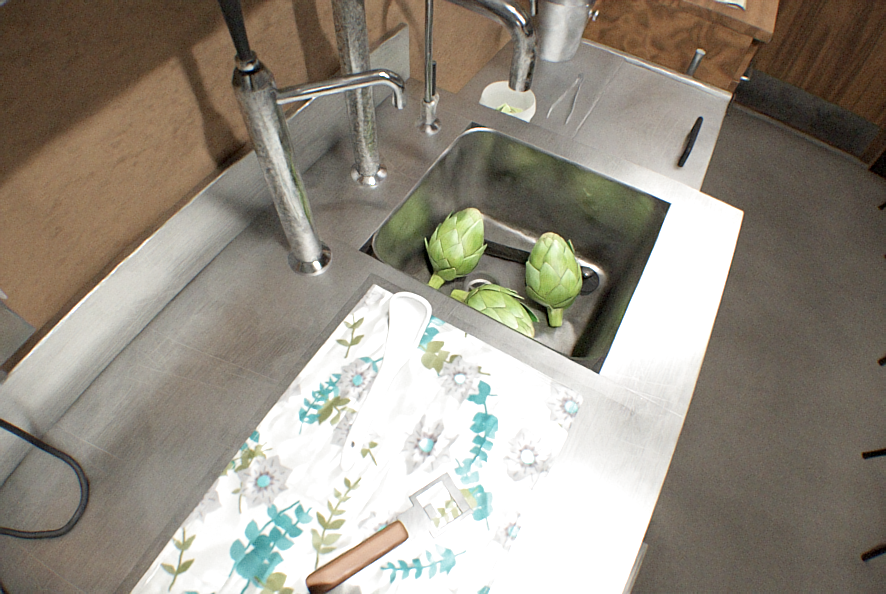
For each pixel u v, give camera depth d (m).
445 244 0.688
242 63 0.336
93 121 0.364
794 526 1.228
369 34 0.636
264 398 0.464
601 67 0.998
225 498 0.410
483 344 0.498
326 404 0.459
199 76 0.436
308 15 0.521
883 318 1.610
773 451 1.347
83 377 0.452
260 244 0.566
